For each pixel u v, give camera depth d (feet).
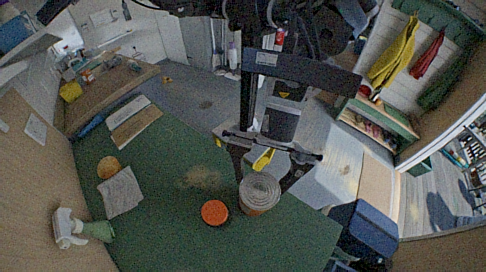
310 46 0.374
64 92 1.752
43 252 0.318
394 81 3.255
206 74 7.807
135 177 1.232
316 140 4.726
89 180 1.201
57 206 0.660
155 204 1.080
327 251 0.781
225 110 5.815
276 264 0.782
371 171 3.769
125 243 0.865
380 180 3.520
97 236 0.736
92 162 1.343
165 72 8.473
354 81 0.341
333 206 2.355
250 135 0.771
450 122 1.543
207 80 7.369
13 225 0.238
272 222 0.971
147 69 2.267
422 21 1.391
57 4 0.311
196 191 1.149
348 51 11.839
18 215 0.300
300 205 1.028
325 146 4.551
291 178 0.755
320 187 3.709
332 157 4.269
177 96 6.633
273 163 4.298
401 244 1.826
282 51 0.403
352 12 0.393
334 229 0.872
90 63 3.607
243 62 0.430
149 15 6.603
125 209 1.031
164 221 0.997
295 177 0.746
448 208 2.028
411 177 3.335
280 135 0.654
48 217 0.513
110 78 2.292
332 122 5.228
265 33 1.292
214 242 0.905
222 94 6.501
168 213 1.037
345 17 0.406
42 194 0.577
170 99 6.527
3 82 0.240
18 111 0.643
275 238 0.897
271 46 5.773
